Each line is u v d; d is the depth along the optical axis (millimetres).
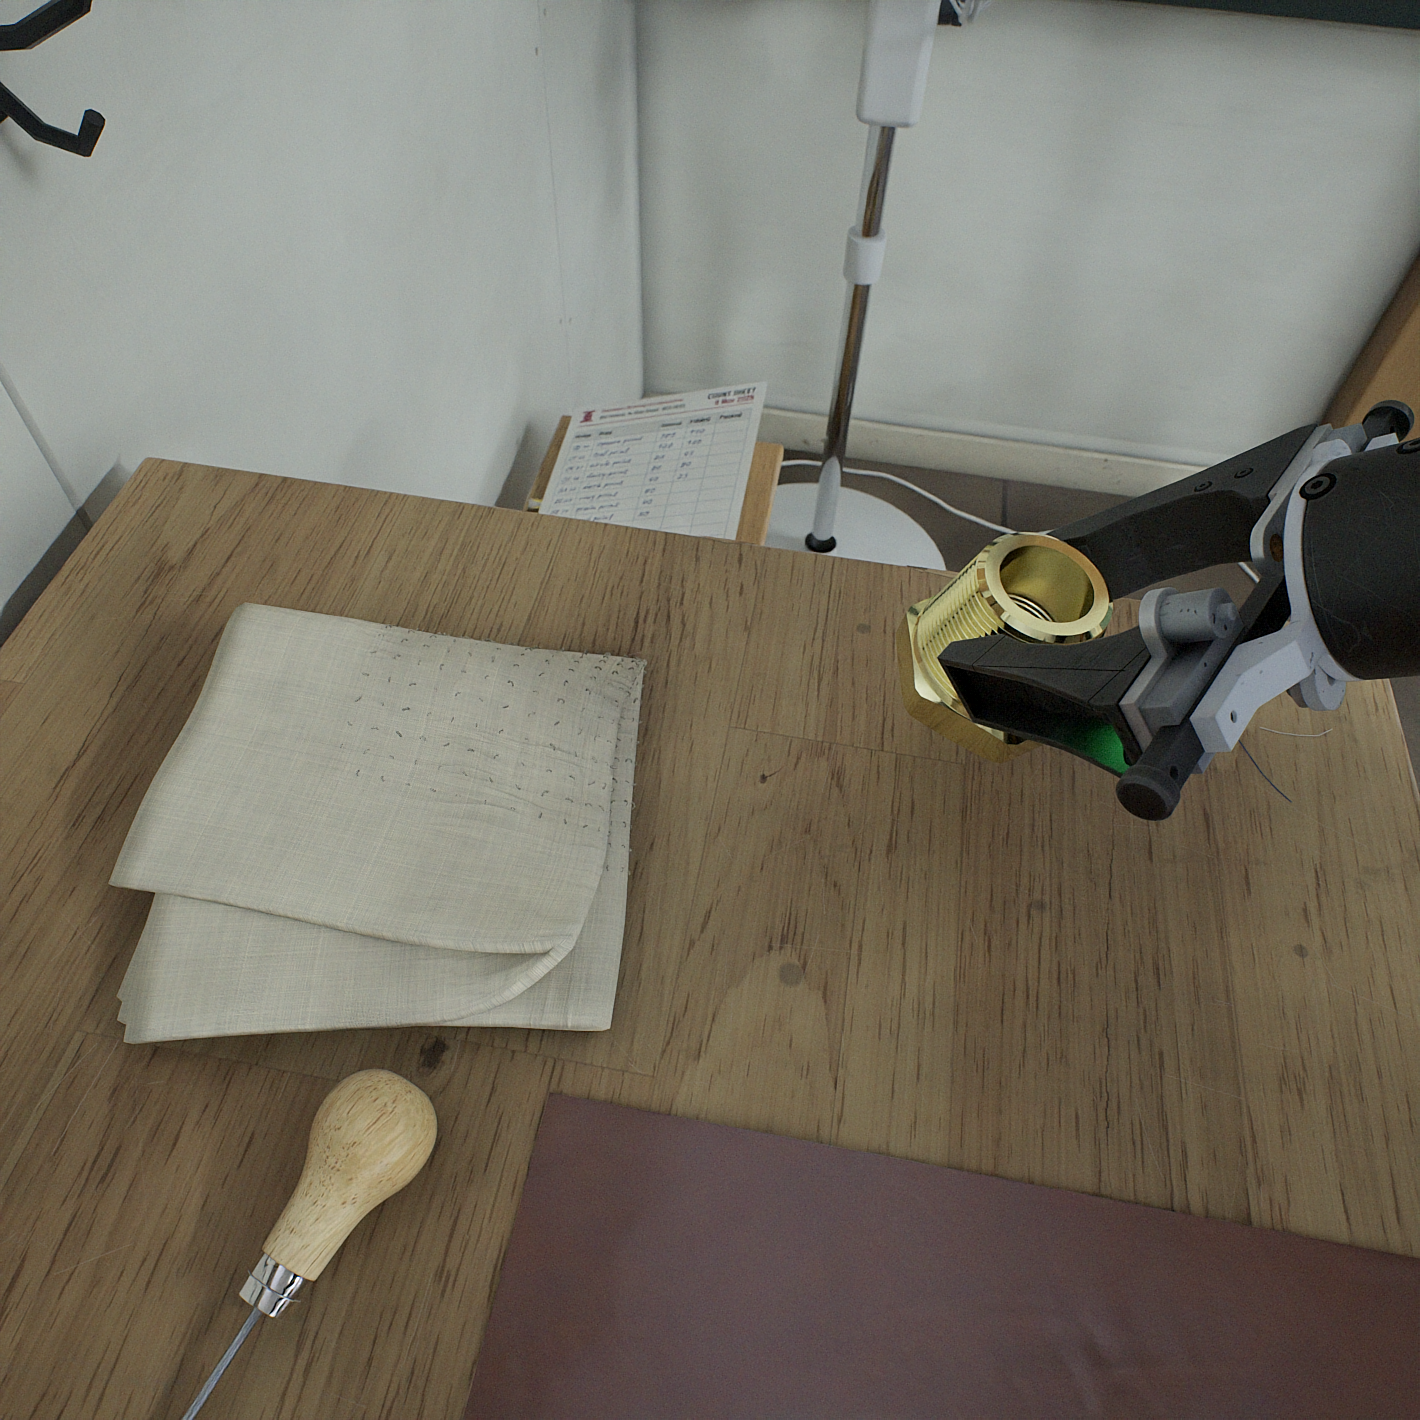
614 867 371
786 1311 297
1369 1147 329
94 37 466
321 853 354
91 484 509
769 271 1608
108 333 504
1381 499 245
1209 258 1480
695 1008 350
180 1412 281
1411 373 1488
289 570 461
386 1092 299
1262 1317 299
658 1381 286
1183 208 1435
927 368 1688
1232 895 380
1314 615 258
